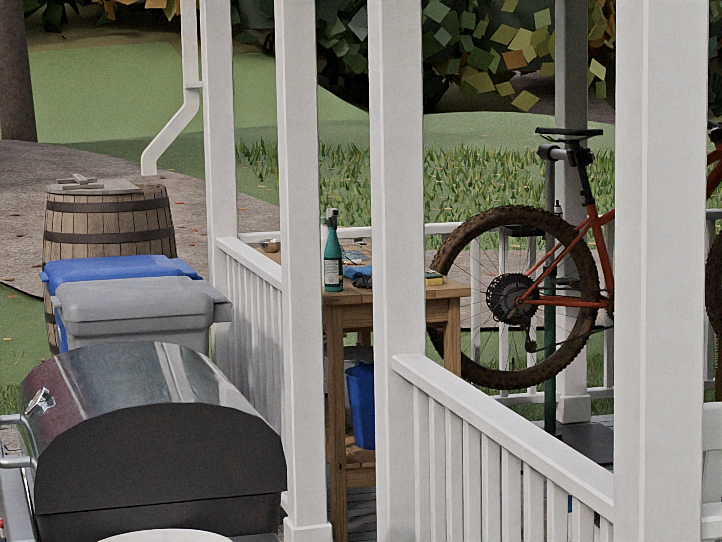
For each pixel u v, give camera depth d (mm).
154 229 6176
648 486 2473
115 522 2744
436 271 5526
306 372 4988
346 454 5355
